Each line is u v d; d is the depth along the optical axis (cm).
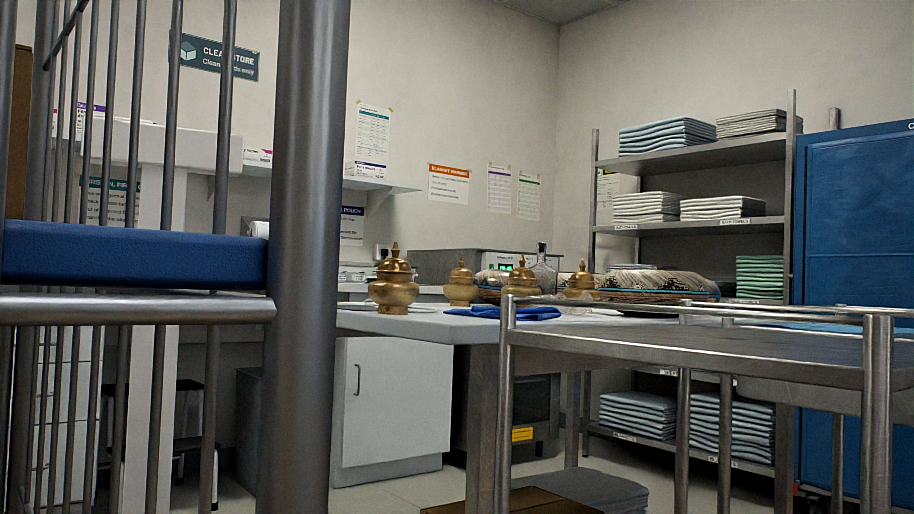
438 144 392.3
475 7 410.2
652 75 394.5
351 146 356.7
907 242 233.4
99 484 281.2
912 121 235.0
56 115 253.8
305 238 21.4
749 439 294.3
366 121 362.3
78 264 18.8
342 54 22.3
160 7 297.6
